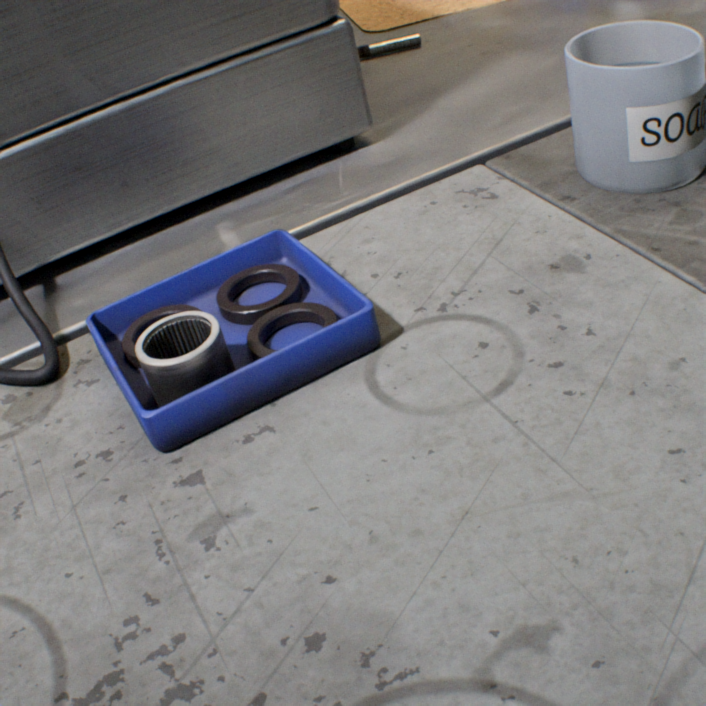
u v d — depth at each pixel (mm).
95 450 394
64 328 482
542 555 300
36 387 443
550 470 329
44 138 487
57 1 454
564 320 397
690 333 372
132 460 383
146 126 509
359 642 288
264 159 550
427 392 378
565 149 524
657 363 362
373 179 543
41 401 432
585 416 347
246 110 530
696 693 246
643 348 371
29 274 543
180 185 535
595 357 373
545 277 426
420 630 286
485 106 596
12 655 310
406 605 295
